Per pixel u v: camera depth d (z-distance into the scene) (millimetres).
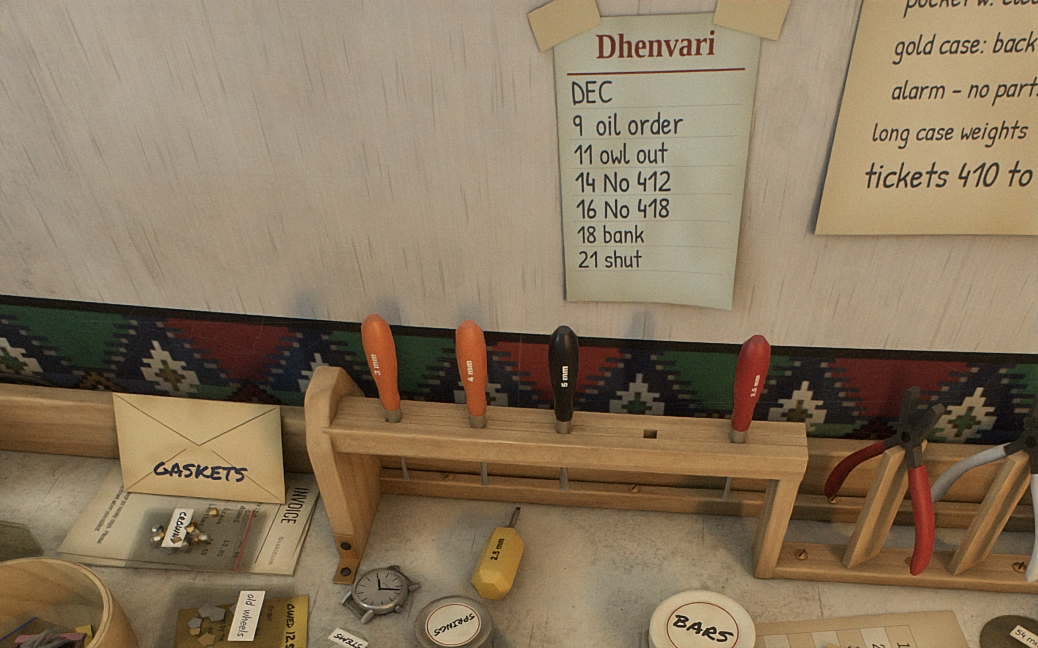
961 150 488
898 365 597
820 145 494
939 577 605
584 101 486
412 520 655
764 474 541
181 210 558
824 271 549
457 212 540
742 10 448
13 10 483
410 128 506
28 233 582
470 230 548
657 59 468
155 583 617
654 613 553
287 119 509
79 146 535
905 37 452
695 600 560
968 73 461
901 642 586
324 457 555
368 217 549
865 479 638
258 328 619
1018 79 462
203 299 606
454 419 552
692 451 534
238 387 662
